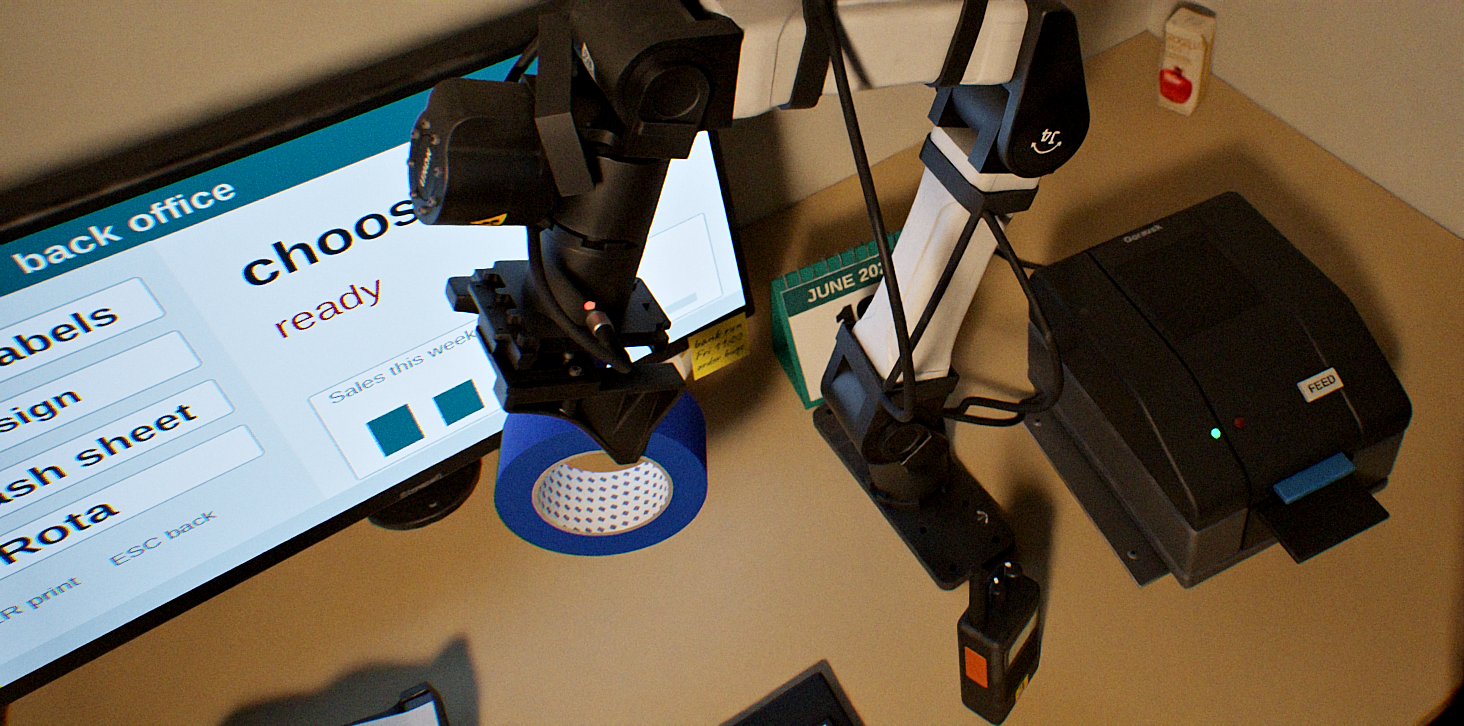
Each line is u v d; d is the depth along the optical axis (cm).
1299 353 93.7
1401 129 121.2
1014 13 73.2
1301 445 91.2
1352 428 92.5
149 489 80.3
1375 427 93.2
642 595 97.4
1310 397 92.1
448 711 91.9
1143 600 95.5
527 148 63.8
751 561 99.0
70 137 85.4
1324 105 128.2
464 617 96.9
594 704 91.7
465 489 103.9
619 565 99.3
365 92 73.8
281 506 86.8
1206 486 88.9
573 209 67.5
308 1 88.8
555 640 95.2
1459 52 111.9
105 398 75.2
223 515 84.5
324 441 85.7
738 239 97.8
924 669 92.3
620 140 64.4
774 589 97.2
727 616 95.9
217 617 98.1
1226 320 94.8
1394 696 90.1
